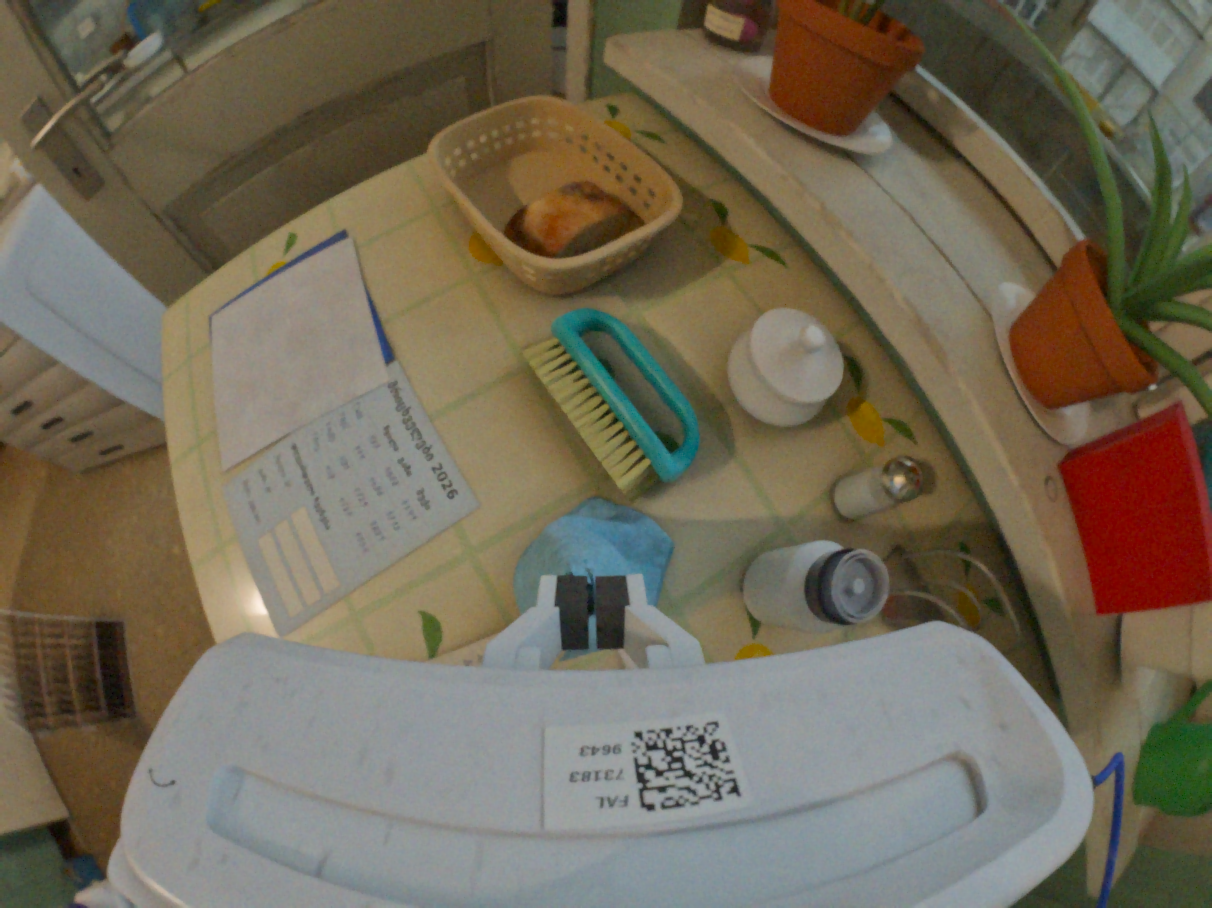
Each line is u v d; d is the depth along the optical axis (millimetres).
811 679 79
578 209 364
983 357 261
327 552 300
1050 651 223
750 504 337
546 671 86
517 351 364
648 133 472
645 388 361
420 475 325
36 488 869
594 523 295
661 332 379
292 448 323
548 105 389
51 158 167
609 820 53
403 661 85
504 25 488
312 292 370
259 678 70
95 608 800
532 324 373
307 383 340
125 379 737
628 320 381
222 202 452
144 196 336
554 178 430
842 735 64
